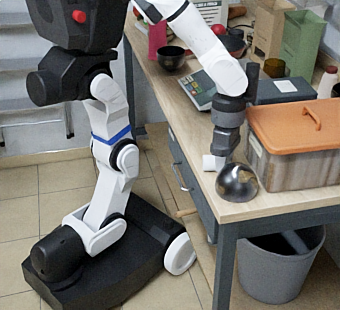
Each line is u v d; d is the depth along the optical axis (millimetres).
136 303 1985
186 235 2043
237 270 1859
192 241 1985
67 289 1836
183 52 1789
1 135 2555
